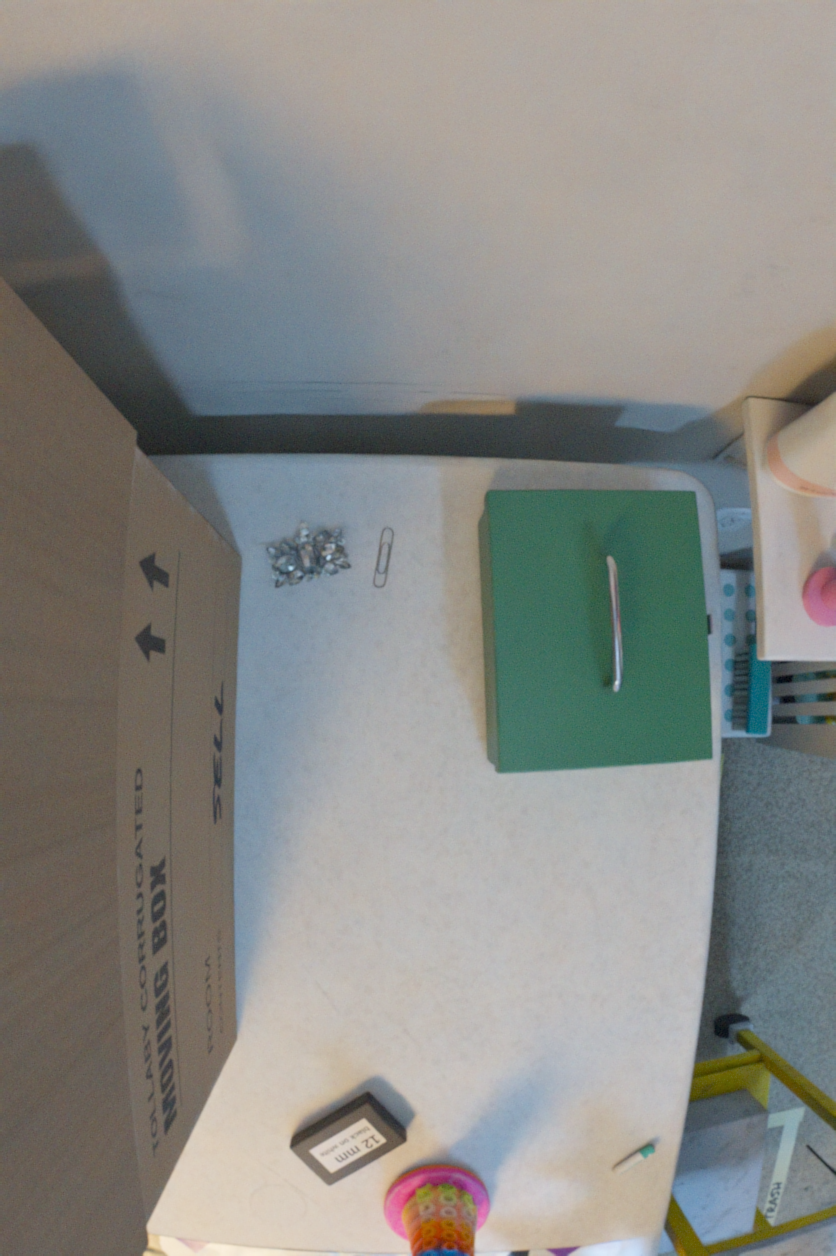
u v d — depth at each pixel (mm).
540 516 580
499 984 626
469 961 628
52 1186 222
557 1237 598
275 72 283
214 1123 611
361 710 648
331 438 788
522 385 640
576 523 580
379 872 635
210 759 551
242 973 626
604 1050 619
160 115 307
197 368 612
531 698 568
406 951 629
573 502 581
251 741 645
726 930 1345
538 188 369
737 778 1373
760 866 1357
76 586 290
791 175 323
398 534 662
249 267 458
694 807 641
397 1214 587
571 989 625
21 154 320
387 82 291
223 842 592
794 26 220
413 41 264
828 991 1330
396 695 649
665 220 385
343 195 383
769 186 336
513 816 640
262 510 664
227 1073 617
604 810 640
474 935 630
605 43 255
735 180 337
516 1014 623
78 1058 268
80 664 296
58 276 450
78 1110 259
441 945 629
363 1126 591
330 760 644
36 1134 219
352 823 639
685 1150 997
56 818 269
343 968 627
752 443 612
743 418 627
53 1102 238
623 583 576
